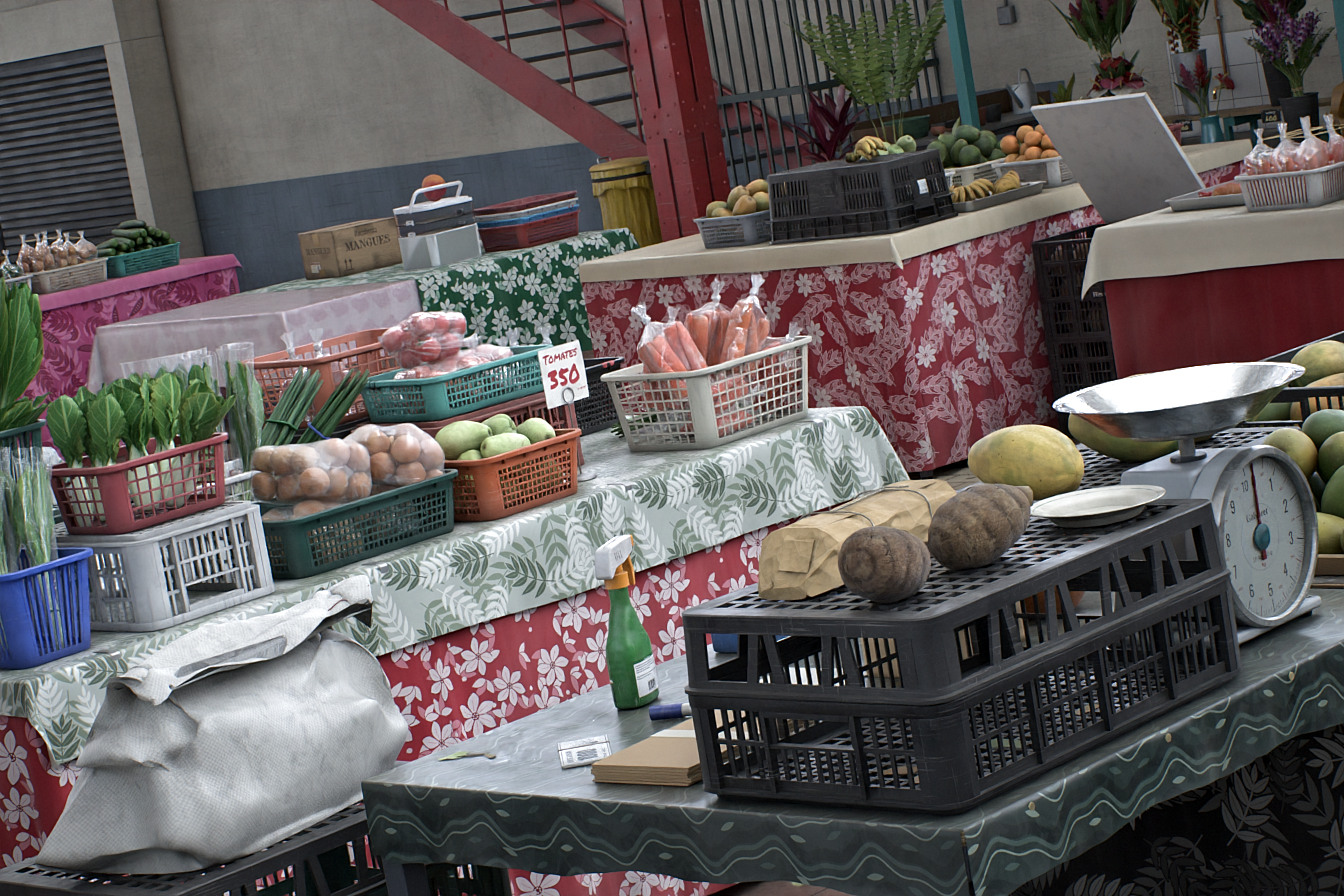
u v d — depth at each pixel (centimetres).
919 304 1096.6
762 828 357.6
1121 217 1152.4
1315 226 933.4
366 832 413.4
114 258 1596.0
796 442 655.4
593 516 611.8
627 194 1761.9
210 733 400.2
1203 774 368.7
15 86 2642.7
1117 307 990.0
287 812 409.9
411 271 1408.2
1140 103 1097.6
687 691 365.1
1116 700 376.4
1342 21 1470.1
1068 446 468.1
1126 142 1117.6
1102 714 361.6
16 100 2644.6
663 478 626.8
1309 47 1541.4
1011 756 349.5
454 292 1373.7
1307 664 386.5
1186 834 451.0
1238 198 981.2
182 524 548.9
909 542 348.9
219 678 413.5
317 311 1318.9
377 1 2173.6
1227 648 379.1
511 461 603.1
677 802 369.0
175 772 399.3
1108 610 362.4
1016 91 1844.9
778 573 363.3
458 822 393.8
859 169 1100.1
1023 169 1177.7
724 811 361.4
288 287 1438.3
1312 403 524.9
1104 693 360.8
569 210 1451.5
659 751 385.1
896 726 382.0
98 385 1396.4
